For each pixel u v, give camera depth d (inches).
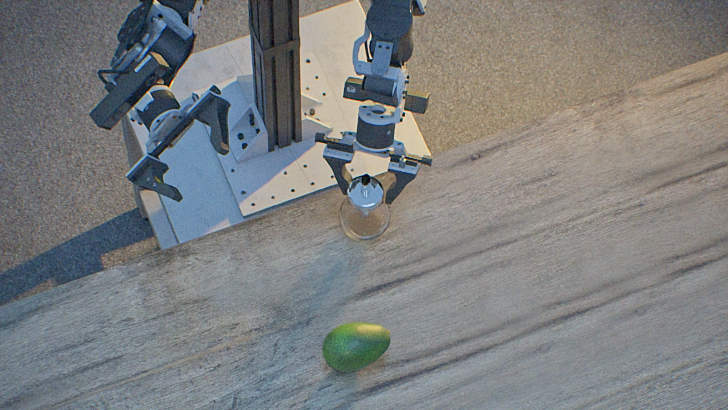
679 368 119.02
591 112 126.00
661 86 126.85
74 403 117.45
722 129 125.66
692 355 119.37
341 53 138.73
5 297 151.13
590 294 120.88
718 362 119.22
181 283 120.71
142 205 151.20
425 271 121.31
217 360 118.71
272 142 134.00
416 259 121.63
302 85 137.19
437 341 119.46
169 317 119.79
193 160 135.13
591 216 123.02
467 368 118.78
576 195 123.59
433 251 121.87
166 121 109.86
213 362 118.66
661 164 124.58
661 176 124.23
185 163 135.03
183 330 119.46
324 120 135.74
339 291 120.67
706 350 119.52
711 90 126.79
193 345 119.08
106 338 119.16
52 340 119.05
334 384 118.22
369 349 116.76
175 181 134.46
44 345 118.91
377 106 117.87
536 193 123.60
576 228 122.67
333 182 134.19
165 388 117.93
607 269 121.58
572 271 121.48
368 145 117.64
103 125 110.17
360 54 138.72
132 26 113.67
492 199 123.38
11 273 151.95
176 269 121.08
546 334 119.76
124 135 143.89
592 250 122.08
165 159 135.12
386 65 114.83
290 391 117.99
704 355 119.39
